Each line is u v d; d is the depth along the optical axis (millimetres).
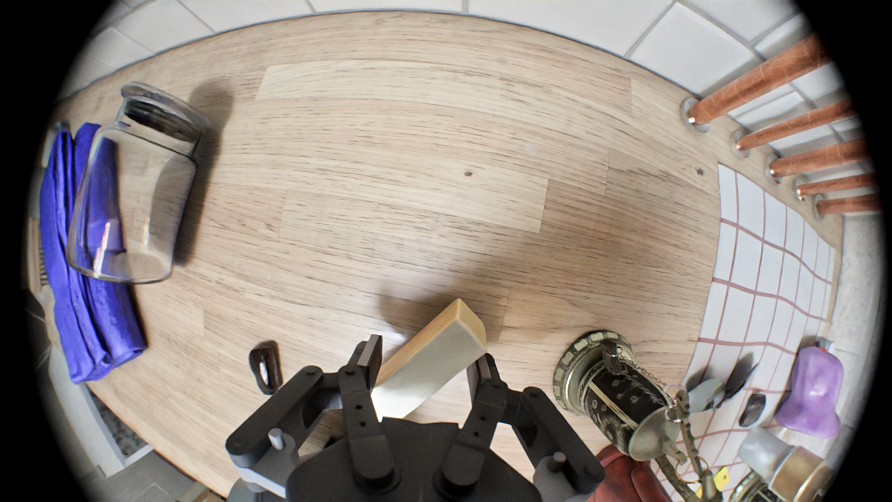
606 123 175
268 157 182
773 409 189
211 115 179
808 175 158
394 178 182
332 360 193
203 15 136
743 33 83
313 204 184
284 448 71
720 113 137
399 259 186
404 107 178
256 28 171
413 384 136
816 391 137
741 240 176
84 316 133
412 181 182
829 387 123
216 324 194
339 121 179
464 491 61
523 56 172
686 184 176
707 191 176
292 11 160
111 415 343
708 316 182
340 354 192
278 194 184
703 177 175
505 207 182
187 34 155
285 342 193
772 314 181
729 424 192
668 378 189
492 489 66
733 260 178
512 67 173
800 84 83
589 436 194
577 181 179
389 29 172
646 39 136
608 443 195
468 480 62
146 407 210
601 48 167
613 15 126
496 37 171
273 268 189
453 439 86
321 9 162
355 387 104
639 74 169
